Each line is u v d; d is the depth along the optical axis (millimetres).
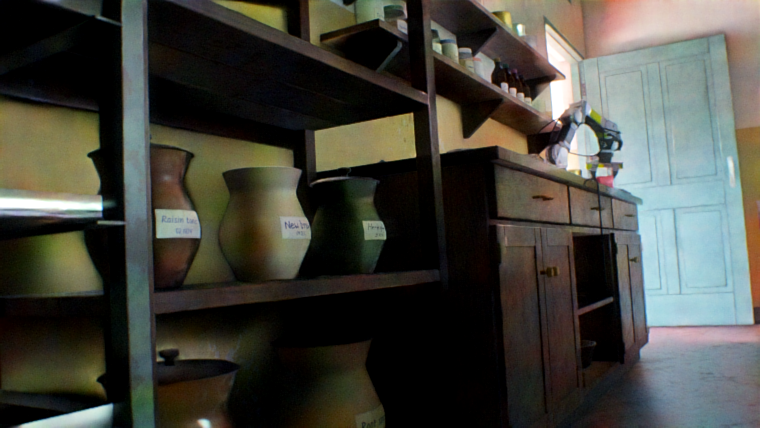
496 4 3365
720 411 2197
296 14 1776
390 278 1328
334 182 1448
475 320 1588
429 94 1565
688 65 4643
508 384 1553
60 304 850
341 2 2054
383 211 1733
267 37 1055
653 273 4713
